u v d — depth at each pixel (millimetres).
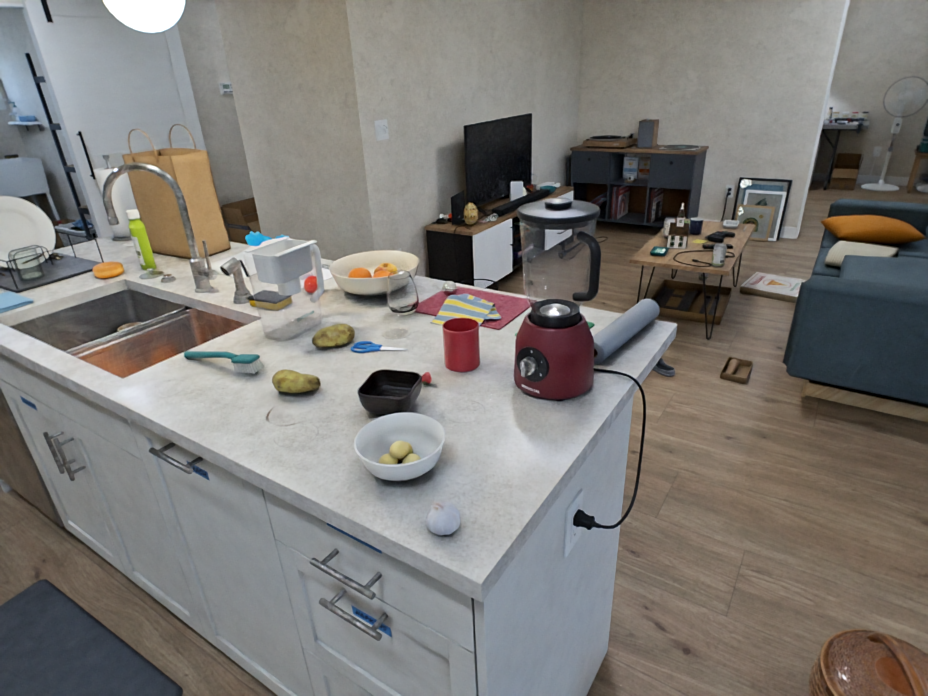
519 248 4594
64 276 1984
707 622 1690
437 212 4124
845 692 1245
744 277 4289
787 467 2305
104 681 1598
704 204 5434
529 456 969
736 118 5013
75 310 1857
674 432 2555
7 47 5668
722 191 5303
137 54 4504
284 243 1476
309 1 3177
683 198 5463
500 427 1051
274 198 3993
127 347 1638
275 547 1099
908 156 6740
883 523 2010
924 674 1248
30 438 1818
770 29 4638
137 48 4495
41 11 3934
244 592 1308
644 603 1759
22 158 6210
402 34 3450
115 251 2294
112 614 1813
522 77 4714
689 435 2530
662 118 5345
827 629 1652
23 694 1574
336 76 3276
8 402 1785
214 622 1519
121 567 1804
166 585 1633
